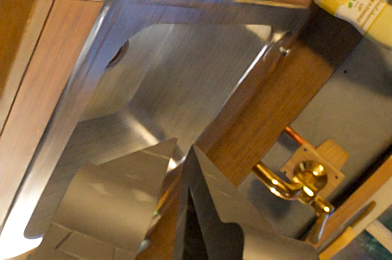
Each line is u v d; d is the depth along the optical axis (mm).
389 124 672
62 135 385
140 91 804
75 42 310
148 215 82
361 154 705
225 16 461
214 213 106
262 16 542
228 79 688
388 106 672
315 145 756
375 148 689
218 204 110
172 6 367
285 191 569
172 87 758
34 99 322
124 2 315
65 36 297
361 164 705
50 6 268
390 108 670
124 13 324
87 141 706
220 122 759
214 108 710
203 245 124
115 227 80
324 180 635
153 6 346
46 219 546
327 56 716
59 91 338
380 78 678
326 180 634
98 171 88
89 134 722
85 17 298
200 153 147
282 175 801
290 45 747
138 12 337
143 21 351
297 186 583
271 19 574
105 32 321
